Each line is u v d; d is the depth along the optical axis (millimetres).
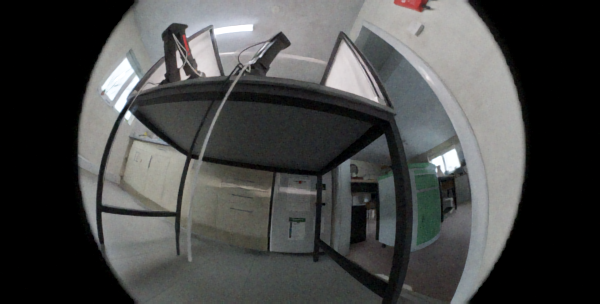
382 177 1107
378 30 528
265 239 940
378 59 1285
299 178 1141
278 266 643
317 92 304
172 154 954
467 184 1217
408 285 219
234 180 1035
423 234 507
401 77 1197
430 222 529
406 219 211
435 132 2218
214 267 419
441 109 1475
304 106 313
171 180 855
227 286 299
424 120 1950
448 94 209
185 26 201
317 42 1199
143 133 1112
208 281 275
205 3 440
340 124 432
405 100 1550
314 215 1032
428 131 2265
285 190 1076
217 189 967
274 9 755
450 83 192
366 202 3680
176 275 182
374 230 1598
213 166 1036
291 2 700
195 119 415
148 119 355
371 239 1178
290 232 937
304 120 428
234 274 426
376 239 1110
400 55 962
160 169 847
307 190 1110
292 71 1662
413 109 1772
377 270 482
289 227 954
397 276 150
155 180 779
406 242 187
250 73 300
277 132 511
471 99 116
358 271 305
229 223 877
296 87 297
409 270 339
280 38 394
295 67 1593
